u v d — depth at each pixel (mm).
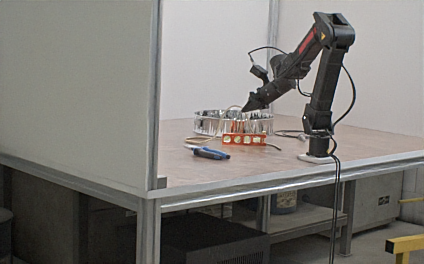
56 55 2066
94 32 1927
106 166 1929
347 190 4229
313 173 2220
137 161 1833
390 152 2514
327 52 2198
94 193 2006
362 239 4620
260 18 3345
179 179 1966
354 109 3109
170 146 2453
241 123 2668
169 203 1900
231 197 2027
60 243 3199
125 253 2741
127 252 2732
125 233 2731
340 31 2165
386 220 4878
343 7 3108
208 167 2139
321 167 2240
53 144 2108
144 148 1810
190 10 3079
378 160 2428
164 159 2229
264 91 2483
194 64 3133
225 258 2613
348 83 3121
